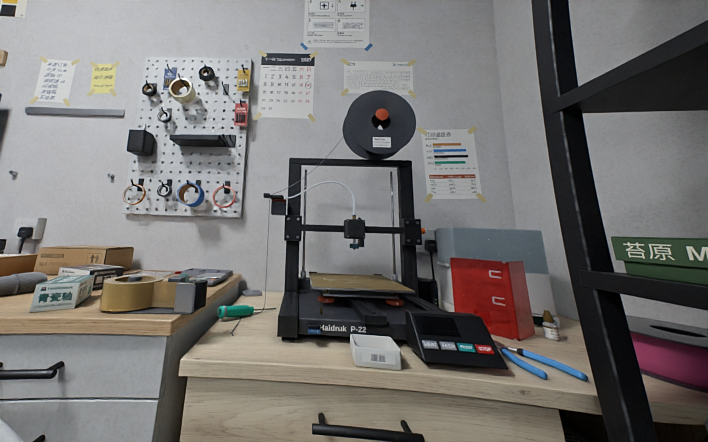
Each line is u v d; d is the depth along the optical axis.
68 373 0.447
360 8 1.197
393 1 1.197
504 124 1.068
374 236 1.011
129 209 1.048
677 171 0.616
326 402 0.423
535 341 0.590
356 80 1.133
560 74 0.444
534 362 0.488
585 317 0.395
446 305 0.775
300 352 0.472
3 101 1.179
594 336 0.386
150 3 1.247
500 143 1.058
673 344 0.473
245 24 1.207
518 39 1.028
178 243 1.036
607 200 0.729
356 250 1.004
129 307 0.479
